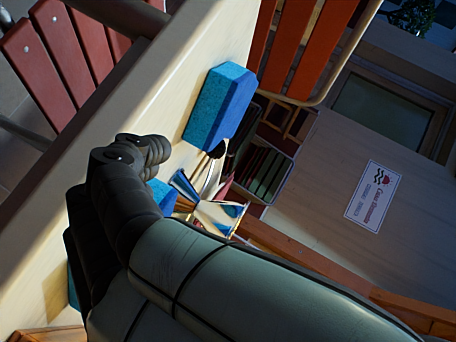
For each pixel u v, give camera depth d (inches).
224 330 2.74
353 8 26.28
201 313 2.82
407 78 143.22
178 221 3.26
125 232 3.31
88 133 8.13
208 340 2.90
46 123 53.59
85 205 4.83
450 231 115.78
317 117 127.09
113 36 26.39
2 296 7.01
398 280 109.98
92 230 4.37
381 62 143.29
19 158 52.09
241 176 115.24
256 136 114.63
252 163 117.08
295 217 115.03
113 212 3.56
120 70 11.86
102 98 11.49
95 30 24.20
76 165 7.87
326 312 2.58
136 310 3.25
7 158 49.80
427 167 122.81
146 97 8.54
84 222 4.54
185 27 9.21
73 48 23.13
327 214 115.82
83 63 24.83
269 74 35.20
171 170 13.46
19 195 10.35
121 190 3.75
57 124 25.69
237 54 13.56
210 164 19.63
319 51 30.76
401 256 112.43
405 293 108.81
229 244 3.09
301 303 2.63
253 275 2.80
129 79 8.64
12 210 10.20
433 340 2.71
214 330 2.79
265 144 116.19
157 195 10.84
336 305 2.62
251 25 13.26
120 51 28.24
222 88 11.38
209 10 9.45
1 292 7.01
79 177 7.78
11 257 7.18
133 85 8.59
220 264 2.89
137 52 12.12
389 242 113.72
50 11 19.88
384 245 113.34
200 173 18.27
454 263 112.45
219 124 11.80
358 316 2.57
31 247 7.28
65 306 10.45
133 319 3.24
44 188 7.67
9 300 7.20
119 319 3.31
